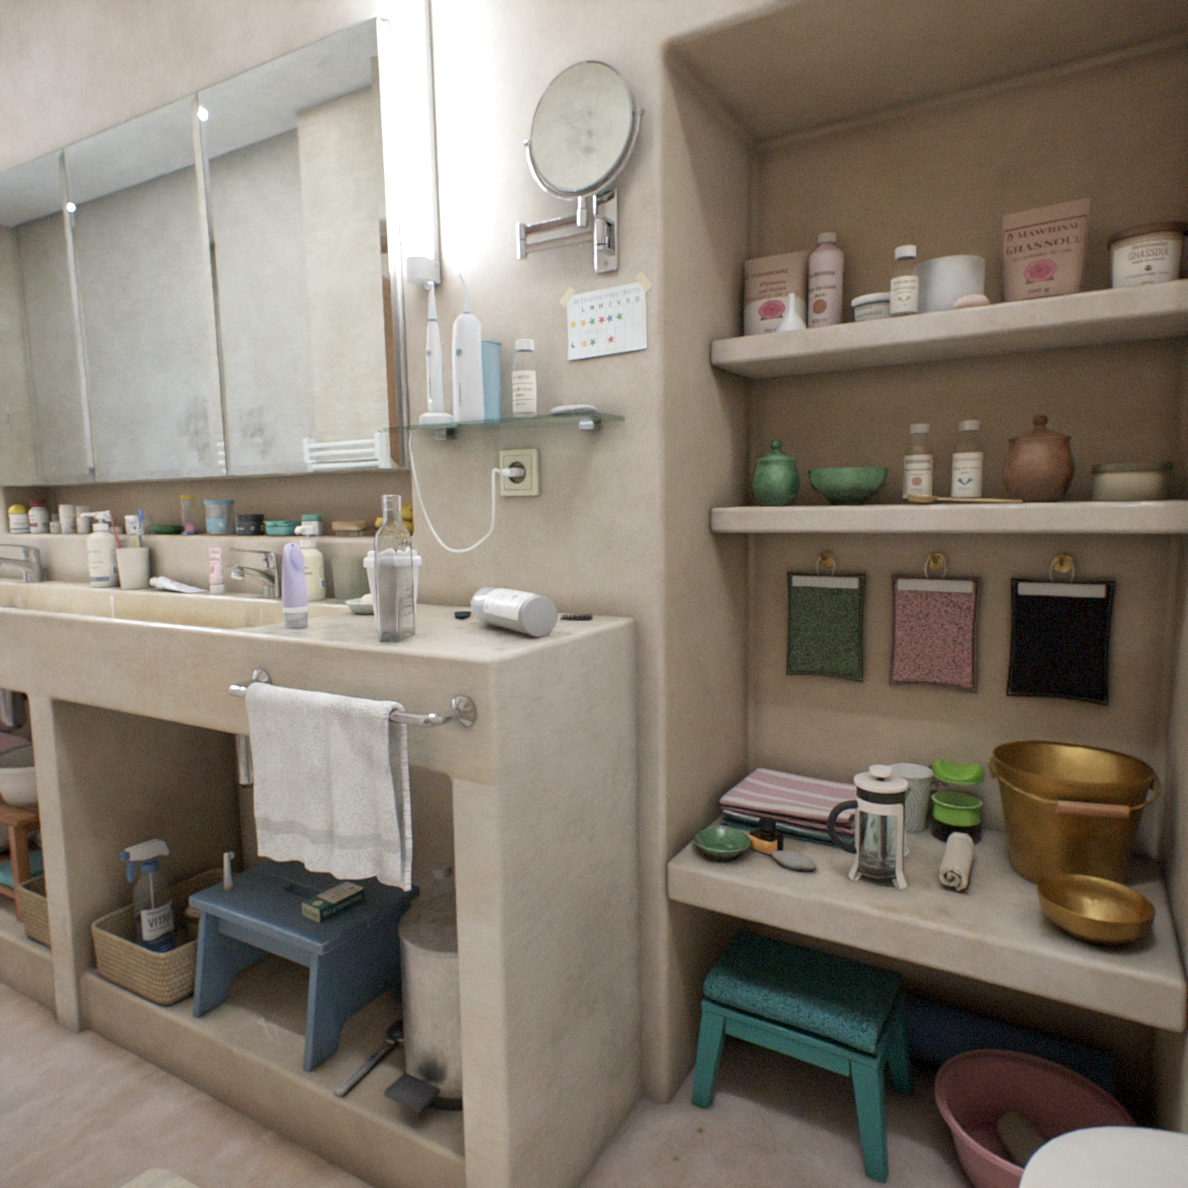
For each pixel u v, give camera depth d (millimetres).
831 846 1458
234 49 1726
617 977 1385
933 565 1526
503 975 1100
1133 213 1326
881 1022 1320
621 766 1364
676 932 1466
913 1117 1431
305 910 1466
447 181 1488
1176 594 1341
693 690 1486
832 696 1654
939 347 1348
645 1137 1393
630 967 1426
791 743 1709
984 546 1484
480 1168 1154
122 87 1926
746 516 1476
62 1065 1610
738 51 1278
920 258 1487
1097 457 1384
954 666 1518
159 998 1581
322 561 1722
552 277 1399
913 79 1377
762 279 1557
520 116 1396
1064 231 1312
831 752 1668
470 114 1447
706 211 1440
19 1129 1450
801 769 1704
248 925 1469
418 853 1710
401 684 1133
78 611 2115
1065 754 1412
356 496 1884
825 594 1624
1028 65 1345
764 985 1418
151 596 1953
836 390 1586
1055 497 1315
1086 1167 763
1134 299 1157
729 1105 1462
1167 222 1194
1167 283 1138
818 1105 1460
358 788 1089
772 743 1730
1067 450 1304
